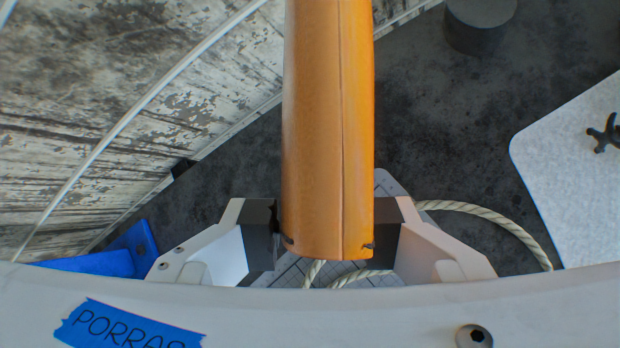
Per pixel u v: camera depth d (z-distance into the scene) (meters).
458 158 0.265
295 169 0.070
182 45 0.219
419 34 0.280
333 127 0.064
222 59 0.259
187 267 0.065
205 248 0.072
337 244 0.063
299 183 0.068
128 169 0.346
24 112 0.181
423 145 0.277
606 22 0.210
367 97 0.067
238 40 0.246
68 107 0.206
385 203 0.091
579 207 0.220
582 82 0.222
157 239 0.392
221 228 0.080
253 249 0.087
